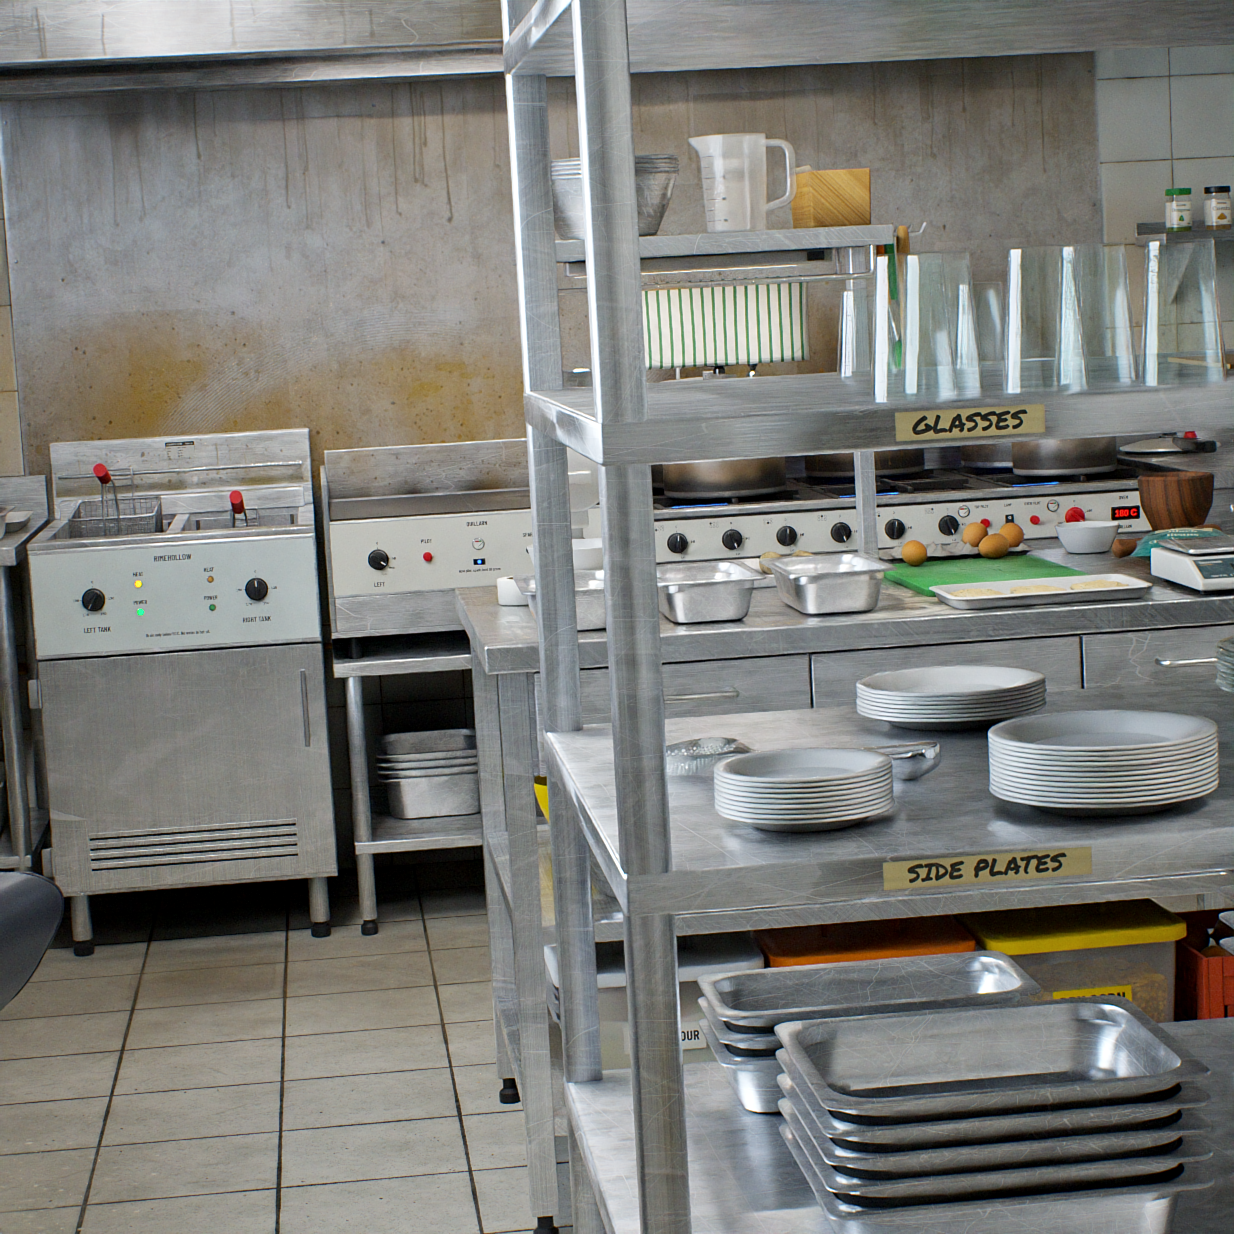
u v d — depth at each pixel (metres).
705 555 5.930
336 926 6.125
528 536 5.945
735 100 6.622
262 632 5.876
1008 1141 2.274
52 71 6.312
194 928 6.182
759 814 2.250
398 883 6.538
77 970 5.847
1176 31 2.674
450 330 6.606
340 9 5.539
